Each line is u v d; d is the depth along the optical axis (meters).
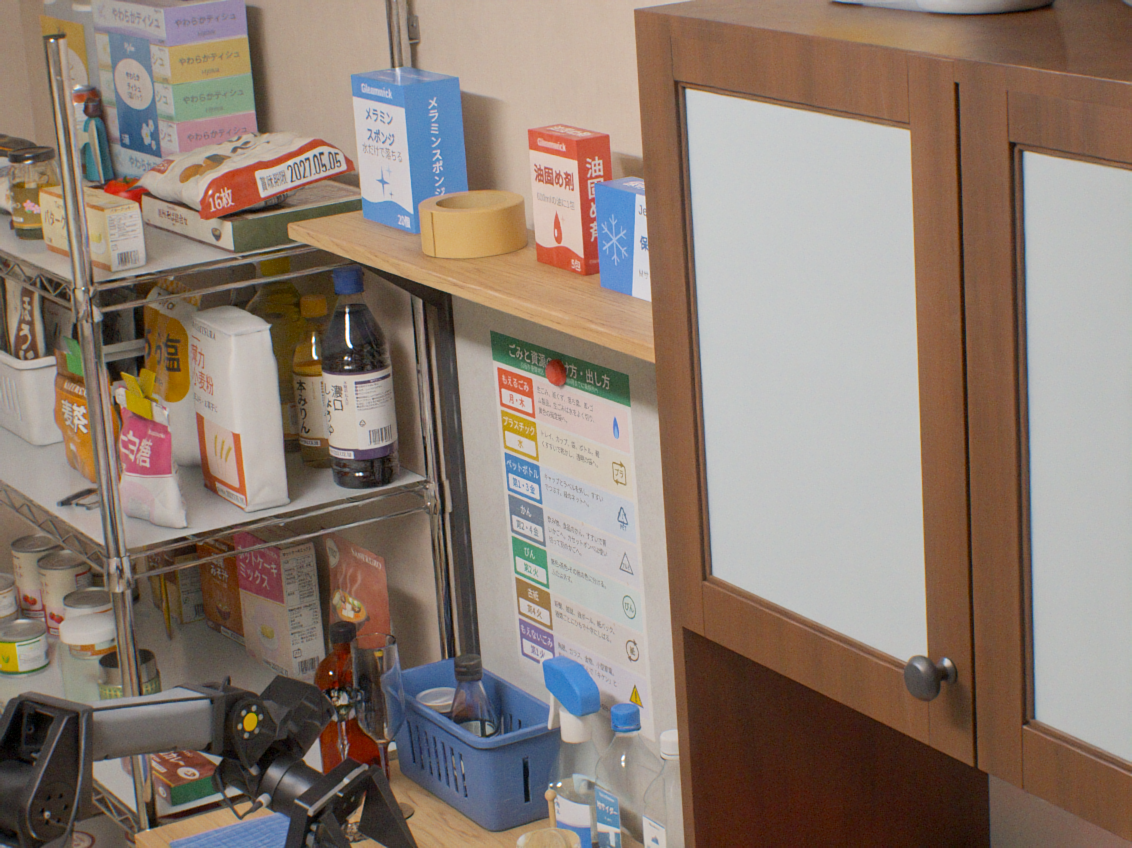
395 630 3.600
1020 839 2.488
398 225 3.045
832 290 2.024
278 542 3.254
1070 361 1.807
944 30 1.948
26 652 3.744
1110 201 1.742
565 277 2.765
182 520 3.235
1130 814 1.836
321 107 3.473
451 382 3.246
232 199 3.171
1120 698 1.833
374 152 3.059
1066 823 2.424
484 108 3.106
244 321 3.251
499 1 3.027
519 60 3.016
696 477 2.229
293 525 3.823
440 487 3.339
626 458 2.943
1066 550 1.851
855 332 2.009
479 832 3.122
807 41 1.974
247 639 3.759
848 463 2.051
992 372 1.868
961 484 1.922
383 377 3.311
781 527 2.148
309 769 2.792
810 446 2.090
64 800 2.573
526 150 3.043
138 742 2.655
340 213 3.243
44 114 4.354
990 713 1.948
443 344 3.244
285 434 3.494
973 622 1.949
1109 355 1.773
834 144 1.985
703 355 2.196
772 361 2.112
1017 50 1.841
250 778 2.784
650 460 2.900
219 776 2.759
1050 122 1.764
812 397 2.074
